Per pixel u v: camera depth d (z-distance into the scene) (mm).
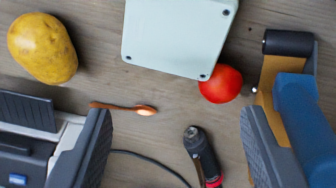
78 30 431
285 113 294
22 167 495
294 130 262
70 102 545
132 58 377
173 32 342
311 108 277
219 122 525
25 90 540
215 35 336
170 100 504
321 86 438
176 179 681
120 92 508
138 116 545
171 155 617
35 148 501
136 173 688
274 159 147
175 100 502
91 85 506
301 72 393
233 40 405
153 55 369
